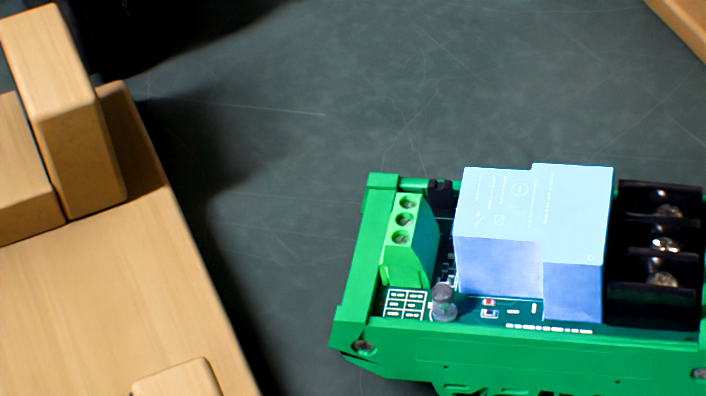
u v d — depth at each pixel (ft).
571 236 1.135
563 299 1.151
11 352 1.258
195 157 1.429
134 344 1.252
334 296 1.314
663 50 1.461
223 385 1.219
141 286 1.289
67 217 1.335
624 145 1.391
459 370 1.195
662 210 1.185
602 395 1.185
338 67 1.485
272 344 1.289
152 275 1.295
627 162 1.378
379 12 1.528
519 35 1.491
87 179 1.311
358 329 1.179
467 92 1.450
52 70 1.277
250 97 1.471
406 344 1.182
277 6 1.547
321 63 1.491
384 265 1.192
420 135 1.421
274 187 1.397
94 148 1.290
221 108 1.465
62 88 1.263
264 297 1.320
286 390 1.259
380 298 1.204
